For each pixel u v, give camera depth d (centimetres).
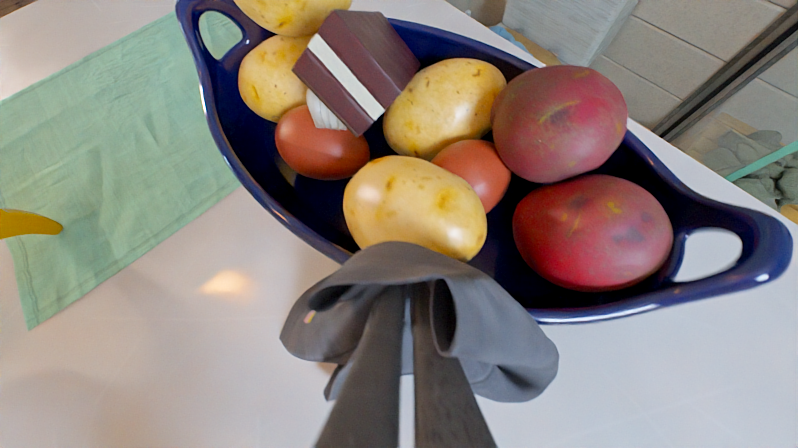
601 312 14.6
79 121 31.8
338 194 25.0
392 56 18.4
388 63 16.7
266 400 20.9
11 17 39.6
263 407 20.8
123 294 24.4
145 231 26.4
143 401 21.3
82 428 20.9
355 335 15.8
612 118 14.4
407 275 10.6
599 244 14.7
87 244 25.9
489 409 20.0
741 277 12.2
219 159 28.9
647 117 104.5
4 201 28.4
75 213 26.7
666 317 21.5
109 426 20.8
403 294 12.2
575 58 93.0
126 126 31.1
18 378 22.4
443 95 20.0
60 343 23.2
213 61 22.8
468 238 13.8
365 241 16.1
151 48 35.6
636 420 19.3
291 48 21.6
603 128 14.4
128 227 26.6
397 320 10.9
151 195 27.7
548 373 16.9
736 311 21.4
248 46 24.7
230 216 26.6
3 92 34.3
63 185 28.5
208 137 30.0
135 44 36.0
